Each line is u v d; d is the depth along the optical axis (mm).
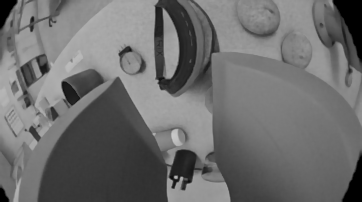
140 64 221
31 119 1437
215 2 127
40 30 1028
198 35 113
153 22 172
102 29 193
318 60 98
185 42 123
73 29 1037
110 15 170
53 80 380
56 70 324
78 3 762
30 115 1412
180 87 167
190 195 381
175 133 292
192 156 371
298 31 95
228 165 51
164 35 184
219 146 56
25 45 749
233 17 135
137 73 248
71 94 255
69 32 1073
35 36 966
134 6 155
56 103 390
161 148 305
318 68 107
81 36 210
